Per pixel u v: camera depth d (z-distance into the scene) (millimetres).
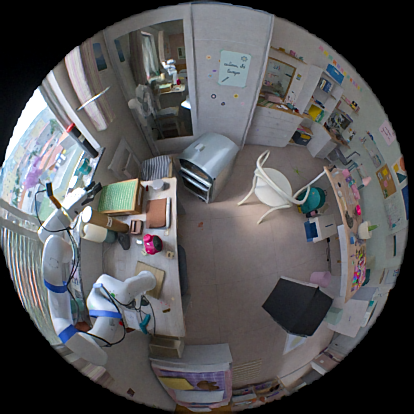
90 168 575
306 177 1716
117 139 879
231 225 1470
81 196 268
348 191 802
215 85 869
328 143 1389
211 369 494
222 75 749
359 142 867
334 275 1109
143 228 725
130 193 686
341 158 1398
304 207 1410
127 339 520
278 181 1146
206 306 1150
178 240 1418
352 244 602
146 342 732
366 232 485
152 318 529
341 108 800
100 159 640
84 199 280
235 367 708
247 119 1304
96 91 337
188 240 1418
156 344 733
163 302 574
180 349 751
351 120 785
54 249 138
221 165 1048
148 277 570
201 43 386
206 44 399
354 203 750
